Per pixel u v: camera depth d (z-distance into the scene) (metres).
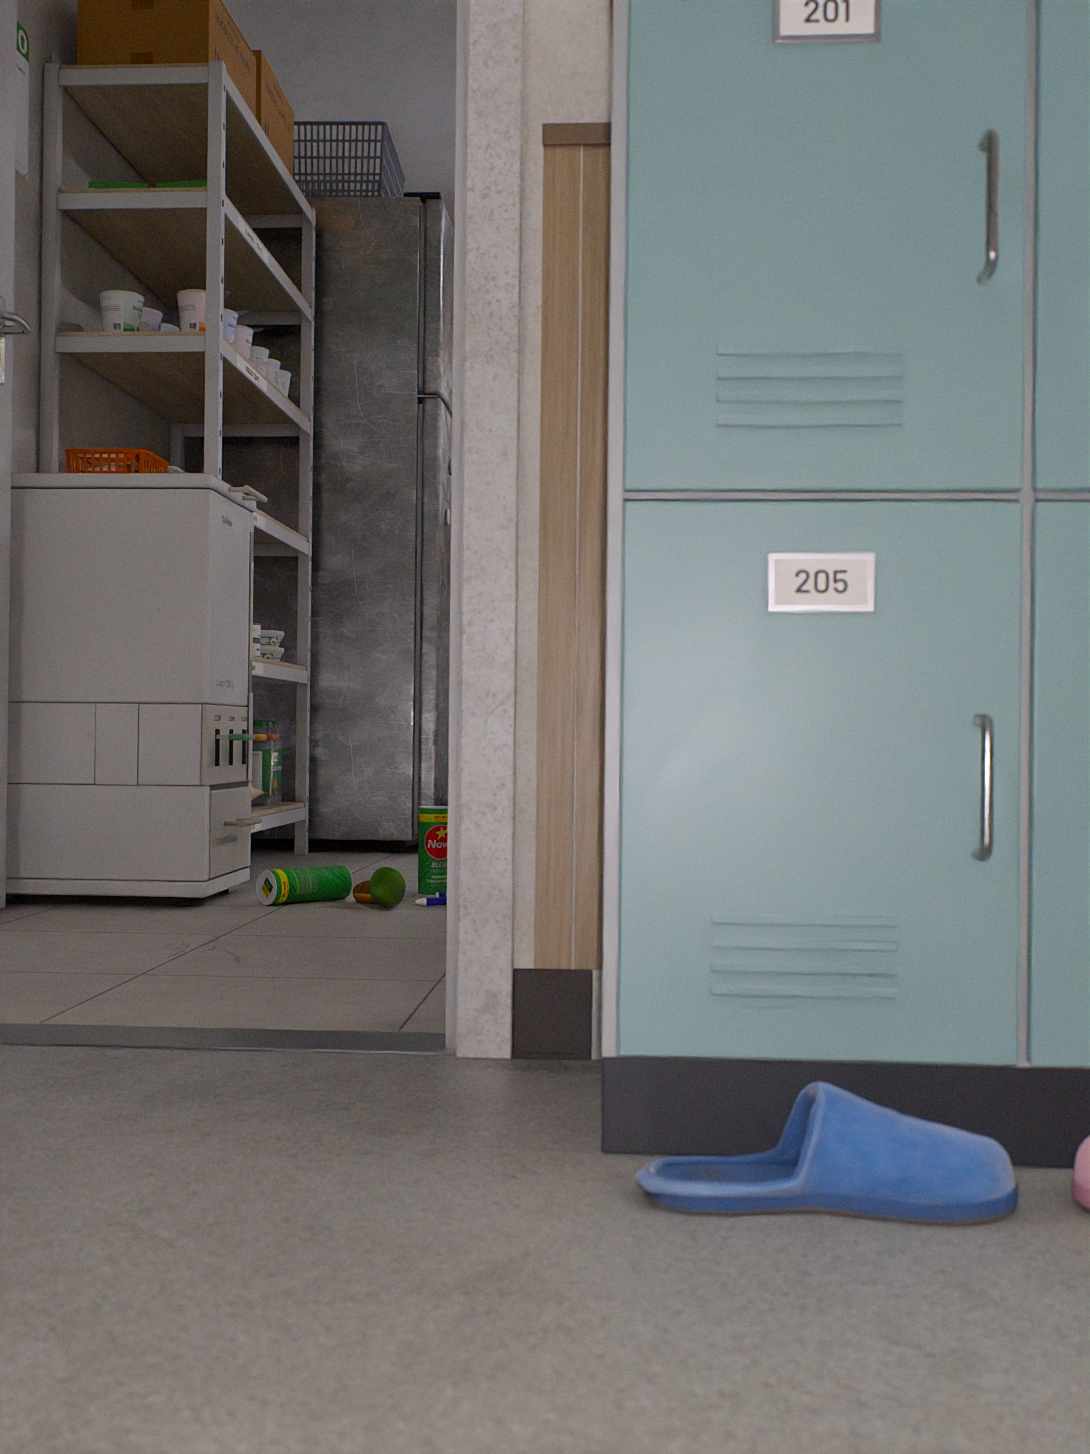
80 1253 0.935
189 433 4.029
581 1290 0.882
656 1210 1.032
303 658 3.985
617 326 1.160
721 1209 1.020
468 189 1.514
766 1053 1.133
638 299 1.144
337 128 4.172
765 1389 0.751
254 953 2.207
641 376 1.143
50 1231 0.975
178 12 3.198
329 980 1.974
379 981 1.970
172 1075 1.420
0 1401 0.728
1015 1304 0.868
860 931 1.129
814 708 1.132
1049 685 1.121
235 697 2.943
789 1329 0.827
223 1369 0.767
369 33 4.356
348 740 4.071
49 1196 1.048
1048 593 1.121
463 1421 0.712
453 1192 1.067
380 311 4.075
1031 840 1.123
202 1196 1.052
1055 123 1.124
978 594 1.125
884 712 1.129
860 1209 1.018
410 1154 1.162
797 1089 1.161
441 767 4.153
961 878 1.124
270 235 4.097
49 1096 1.334
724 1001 1.135
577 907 1.511
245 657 3.014
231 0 4.170
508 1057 1.504
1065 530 1.121
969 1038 1.123
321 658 4.078
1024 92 1.126
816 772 1.132
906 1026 1.126
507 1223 1.001
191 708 2.757
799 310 1.135
